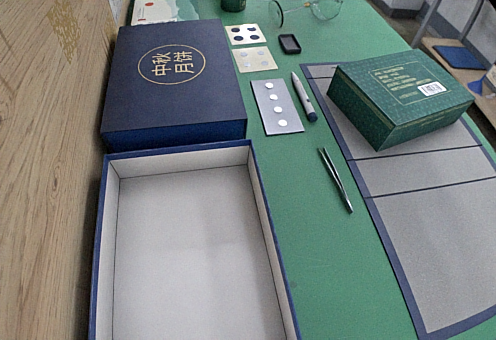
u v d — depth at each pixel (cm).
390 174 43.3
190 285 34.0
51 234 25.8
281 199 41.0
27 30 24.2
